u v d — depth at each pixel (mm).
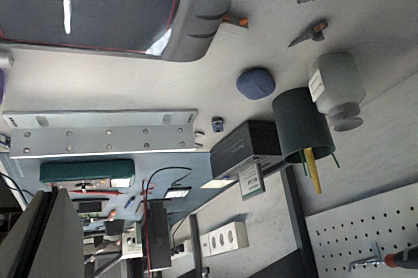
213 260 1259
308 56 429
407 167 532
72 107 465
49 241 83
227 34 367
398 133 547
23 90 411
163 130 545
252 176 614
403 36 418
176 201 1140
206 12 278
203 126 589
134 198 1013
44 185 653
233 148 611
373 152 592
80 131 511
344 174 655
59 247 82
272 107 539
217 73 437
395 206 529
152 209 1040
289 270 703
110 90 439
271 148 578
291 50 412
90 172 654
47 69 379
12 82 393
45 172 631
